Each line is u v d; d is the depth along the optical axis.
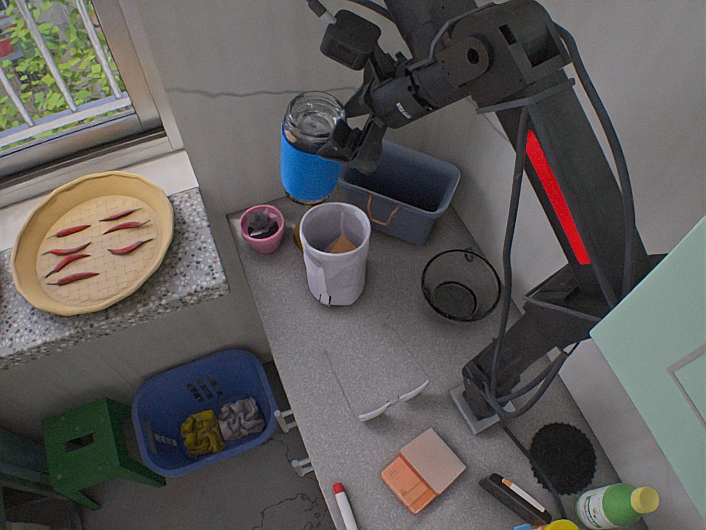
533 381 0.520
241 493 1.448
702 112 0.411
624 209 0.337
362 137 0.477
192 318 1.249
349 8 0.702
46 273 0.763
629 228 0.336
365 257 0.781
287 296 0.875
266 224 0.883
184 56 0.658
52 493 1.215
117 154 0.871
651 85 0.457
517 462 0.729
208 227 0.830
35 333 0.711
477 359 0.655
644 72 0.459
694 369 0.168
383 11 0.440
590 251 0.338
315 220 0.789
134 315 0.746
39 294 0.730
